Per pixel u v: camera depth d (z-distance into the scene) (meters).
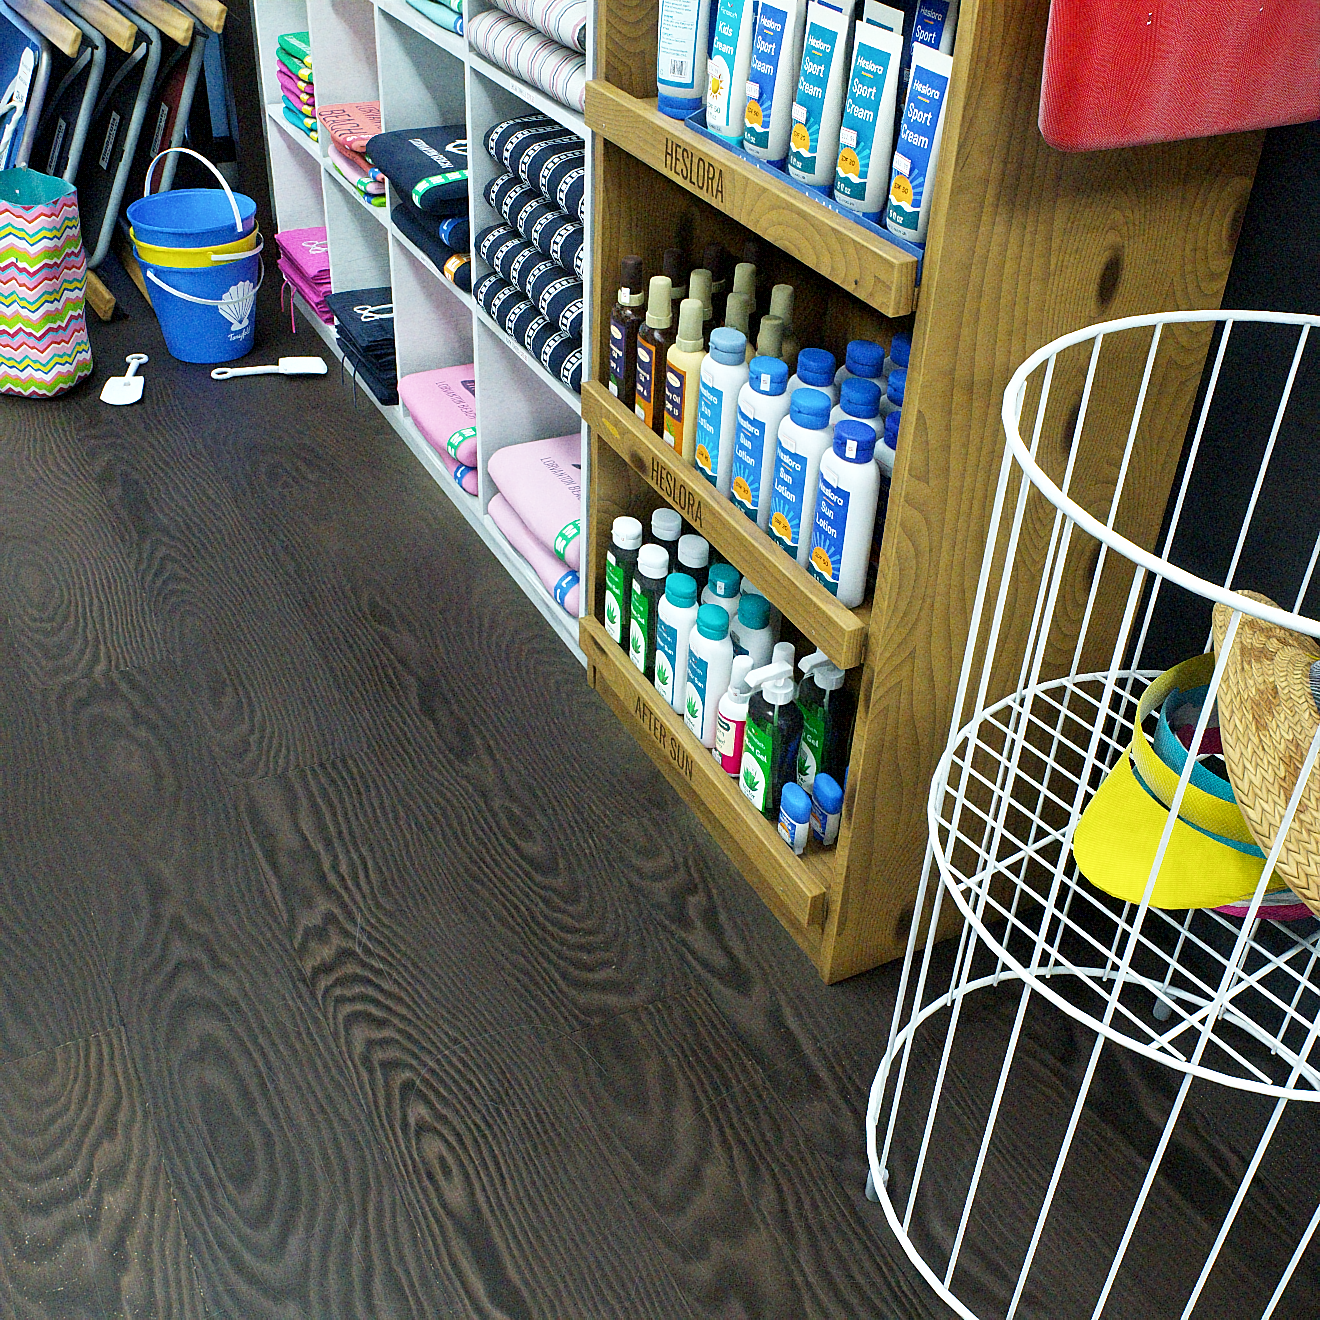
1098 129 0.977
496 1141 1.384
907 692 1.361
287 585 2.149
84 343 2.618
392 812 1.755
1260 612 0.776
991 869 1.032
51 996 1.501
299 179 2.888
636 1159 1.375
